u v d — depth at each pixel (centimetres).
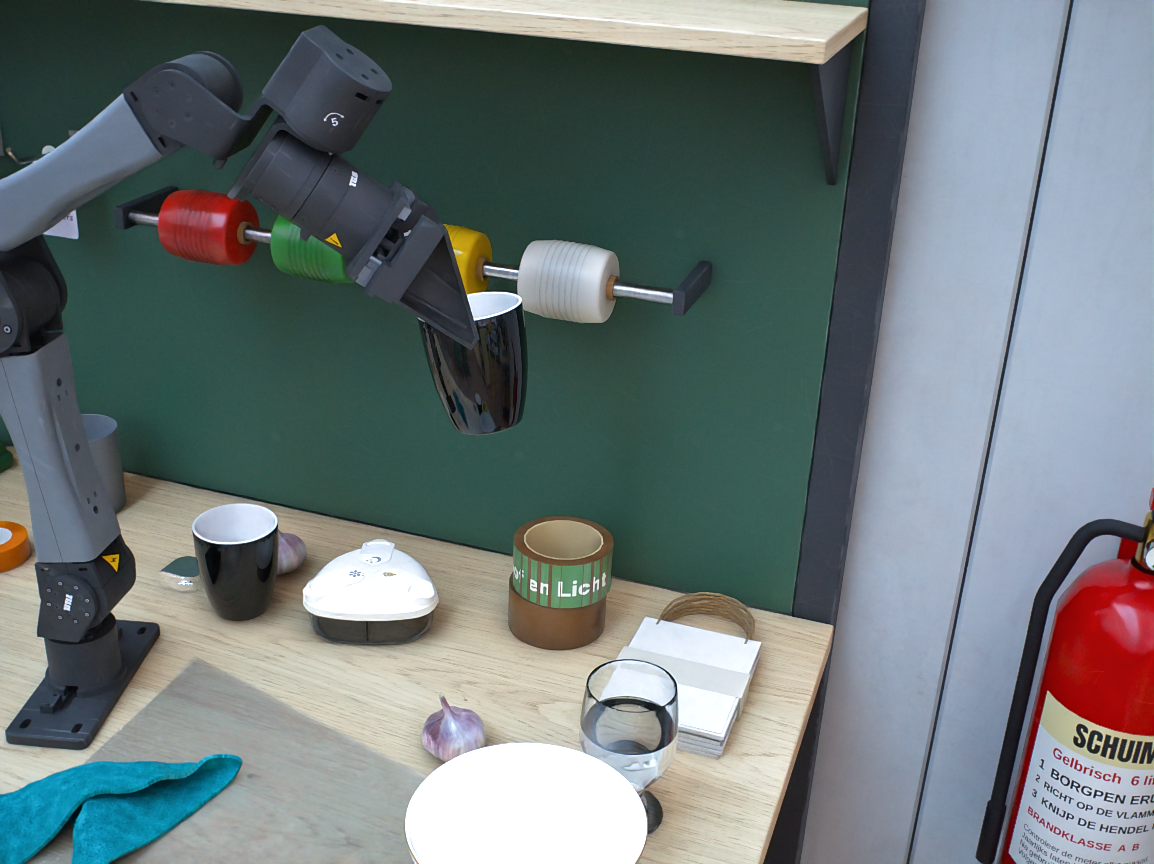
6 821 103.5
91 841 100.8
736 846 107.2
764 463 133.4
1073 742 121.6
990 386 127.9
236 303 147.2
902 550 137.7
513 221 132.2
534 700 123.9
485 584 142.3
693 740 117.5
